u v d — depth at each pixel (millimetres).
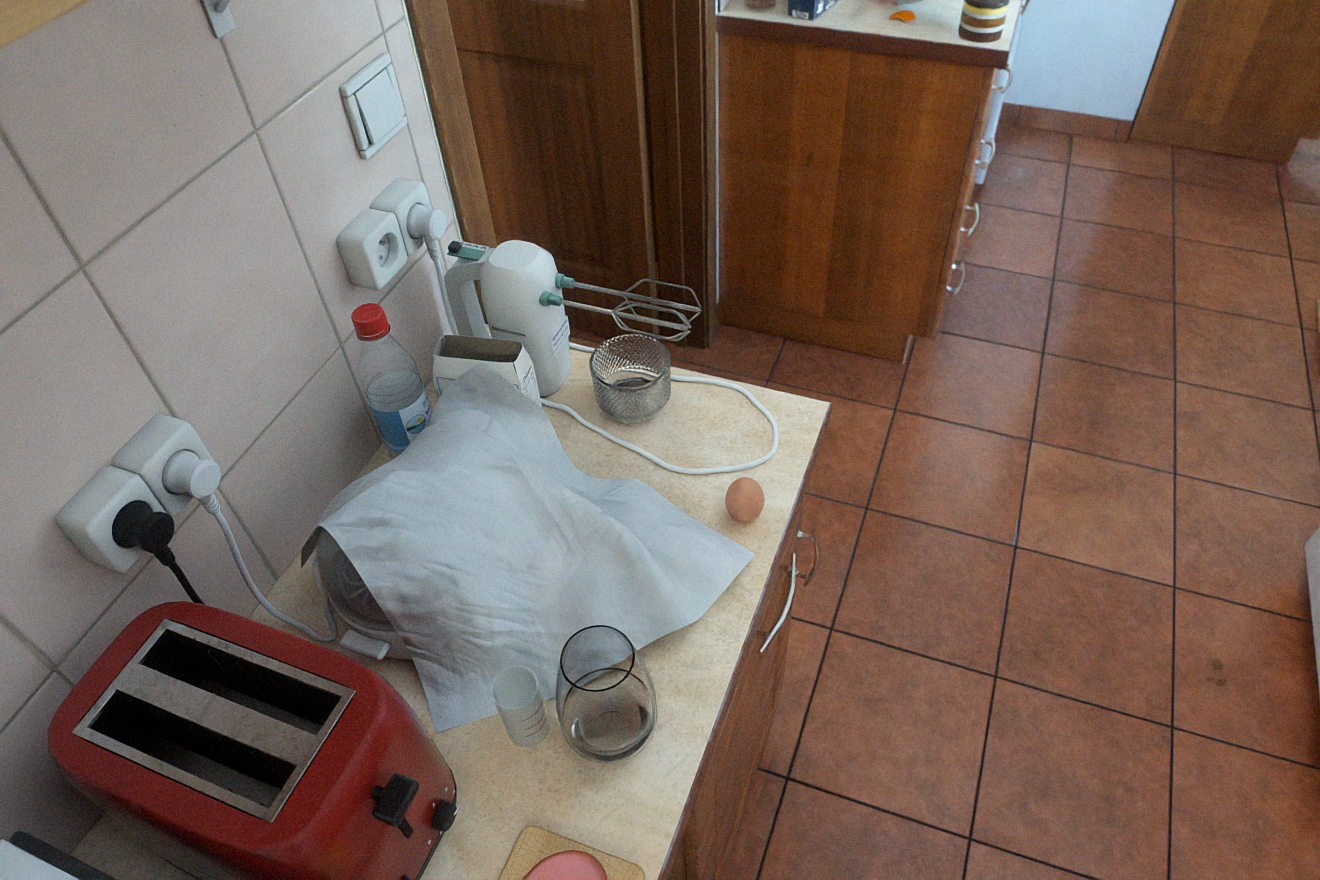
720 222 2284
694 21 1813
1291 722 1688
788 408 1107
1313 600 1767
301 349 912
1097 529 2011
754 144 2092
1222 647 1801
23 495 655
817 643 1850
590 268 2355
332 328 951
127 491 703
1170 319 2476
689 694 859
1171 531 1998
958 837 1578
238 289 811
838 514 2069
